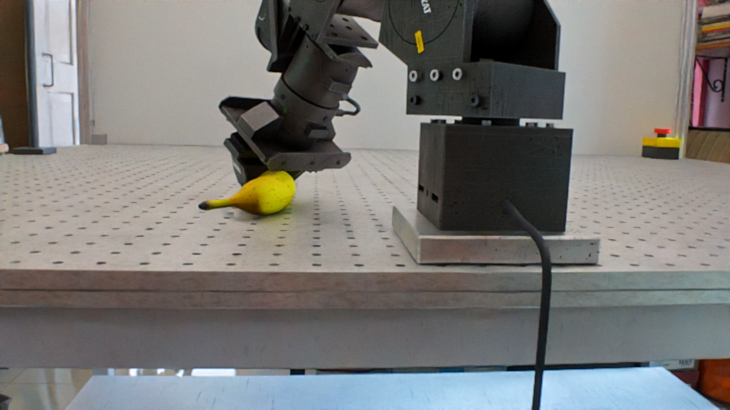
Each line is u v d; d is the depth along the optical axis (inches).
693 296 13.86
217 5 55.49
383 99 58.36
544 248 11.98
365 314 13.58
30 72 41.76
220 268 12.84
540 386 12.14
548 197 14.28
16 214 18.44
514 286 13.34
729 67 121.99
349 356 13.71
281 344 13.51
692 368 74.04
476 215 14.18
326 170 35.68
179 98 56.55
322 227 17.82
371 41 20.15
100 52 55.18
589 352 14.27
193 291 12.75
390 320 13.66
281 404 53.78
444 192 14.02
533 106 14.58
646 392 57.57
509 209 13.69
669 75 60.65
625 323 14.23
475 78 13.70
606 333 14.23
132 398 53.70
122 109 56.21
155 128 56.79
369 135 58.80
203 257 13.75
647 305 13.83
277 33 20.49
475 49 15.60
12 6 107.69
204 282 12.68
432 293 13.23
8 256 13.21
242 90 56.98
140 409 51.76
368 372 81.80
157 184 26.90
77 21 53.43
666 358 14.50
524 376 61.01
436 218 14.49
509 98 13.87
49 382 74.85
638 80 60.42
